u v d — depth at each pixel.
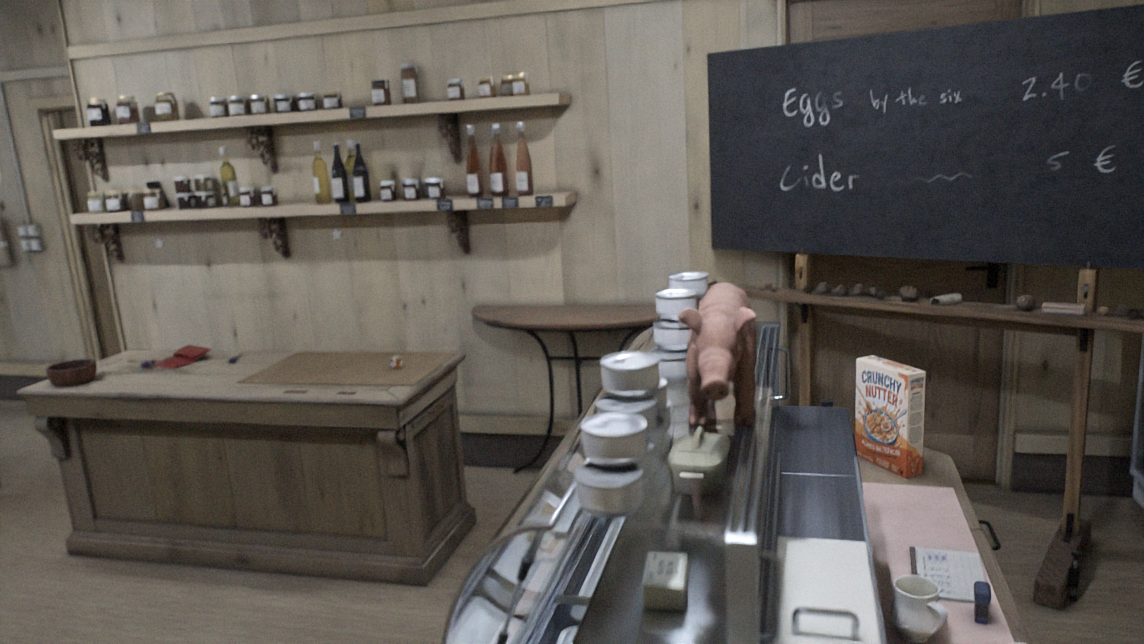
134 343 4.981
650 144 3.949
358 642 3.042
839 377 4.067
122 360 3.992
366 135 4.301
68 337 6.119
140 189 4.618
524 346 4.351
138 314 4.925
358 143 4.141
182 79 4.493
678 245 4.027
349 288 4.531
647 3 3.806
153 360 3.851
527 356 4.360
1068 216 2.977
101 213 4.607
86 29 4.570
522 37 3.984
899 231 3.352
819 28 3.720
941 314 3.196
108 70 4.594
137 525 3.729
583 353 4.278
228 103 4.456
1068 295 3.647
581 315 3.996
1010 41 2.973
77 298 6.016
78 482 3.757
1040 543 3.413
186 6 4.387
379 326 4.540
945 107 3.150
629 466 1.121
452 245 4.321
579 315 3.998
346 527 3.457
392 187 4.135
